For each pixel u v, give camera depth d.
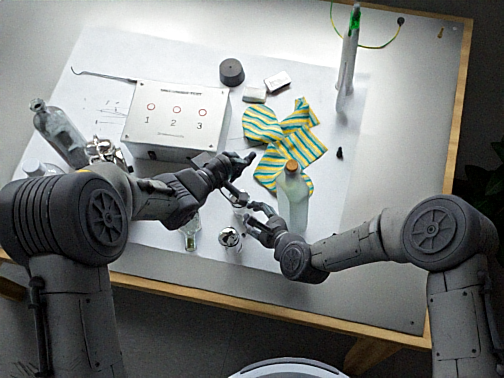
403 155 0.829
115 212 0.391
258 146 0.837
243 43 0.916
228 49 0.911
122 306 1.567
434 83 0.880
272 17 0.938
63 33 0.927
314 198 0.802
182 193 0.576
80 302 0.365
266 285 0.750
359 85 0.880
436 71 0.890
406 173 0.817
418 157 0.827
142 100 0.801
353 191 0.806
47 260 0.354
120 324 1.546
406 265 0.760
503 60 1.095
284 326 1.539
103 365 0.381
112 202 0.385
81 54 0.909
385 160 0.826
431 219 0.446
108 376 0.386
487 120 1.300
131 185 0.445
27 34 0.926
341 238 0.557
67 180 0.349
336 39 0.918
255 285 0.750
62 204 0.338
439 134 0.843
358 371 1.365
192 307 1.563
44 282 0.358
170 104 0.798
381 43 0.913
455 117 0.857
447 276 0.439
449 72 0.889
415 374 1.484
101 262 0.373
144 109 0.795
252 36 0.922
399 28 0.914
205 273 0.758
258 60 0.901
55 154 0.834
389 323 0.727
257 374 0.436
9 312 1.563
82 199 0.349
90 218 0.353
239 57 0.904
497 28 1.019
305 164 0.822
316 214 0.791
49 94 0.879
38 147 0.839
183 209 0.568
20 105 0.871
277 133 0.825
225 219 0.789
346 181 0.812
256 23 0.933
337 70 0.892
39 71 0.897
